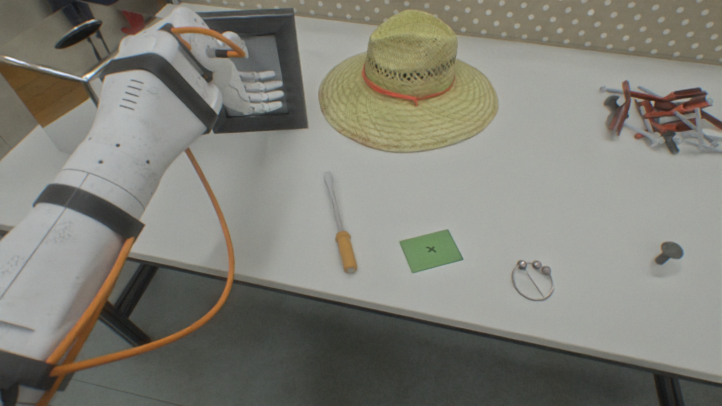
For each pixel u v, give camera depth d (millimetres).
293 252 666
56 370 303
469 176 768
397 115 824
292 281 633
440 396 1222
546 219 707
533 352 1303
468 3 1010
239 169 779
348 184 756
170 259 658
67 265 335
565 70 978
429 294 620
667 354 565
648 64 994
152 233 688
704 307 607
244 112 677
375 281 633
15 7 1334
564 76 963
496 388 1236
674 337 580
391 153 806
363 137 820
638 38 986
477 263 653
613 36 995
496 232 690
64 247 338
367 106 844
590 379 1252
